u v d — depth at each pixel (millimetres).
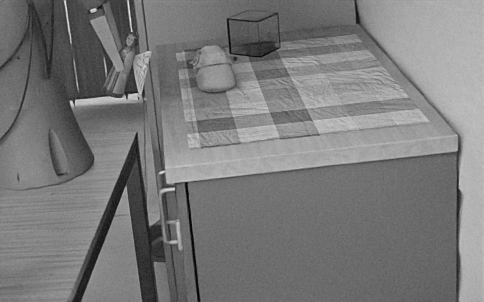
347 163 1522
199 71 1822
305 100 1733
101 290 3030
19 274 1628
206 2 2187
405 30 1827
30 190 1961
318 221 1562
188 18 2196
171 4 2182
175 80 1916
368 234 1579
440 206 1573
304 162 1514
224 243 1561
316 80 1836
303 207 1551
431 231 1587
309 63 1943
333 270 1597
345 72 1867
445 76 1591
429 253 1602
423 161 1541
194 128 1646
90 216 1820
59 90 1980
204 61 1808
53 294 1554
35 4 1876
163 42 2211
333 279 1603
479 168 1470
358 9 2219
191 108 1744
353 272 1602
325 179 1537
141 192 2252
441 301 1637
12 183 1964
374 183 1547
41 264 1655
